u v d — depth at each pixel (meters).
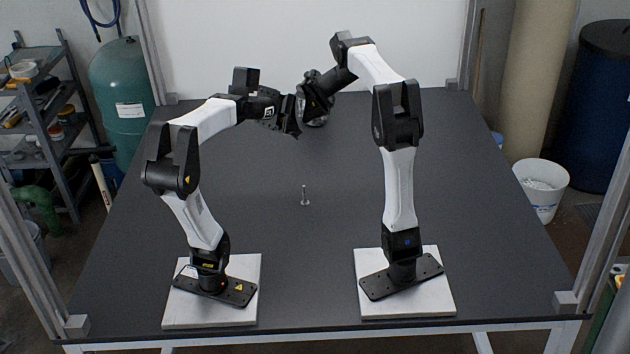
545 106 2.627
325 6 1.863
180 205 1.022
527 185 2.719
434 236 1.380
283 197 1.540
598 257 1.058
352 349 2.134
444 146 1.719
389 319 1.171
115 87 2.338
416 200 1.502
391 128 1.045
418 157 1.675
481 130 1.788
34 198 2.581
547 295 1.206
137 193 1.586
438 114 1.887
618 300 0.181
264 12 1.870
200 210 1.075
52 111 2.625
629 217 0.997
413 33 1.929
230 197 1.551
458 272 1.275
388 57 1.981
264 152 1.737
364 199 1.516
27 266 1.033
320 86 1.302
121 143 2.530
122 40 2.478
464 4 1.871
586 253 1.098
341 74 1.275
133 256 1.369
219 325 1.171
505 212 1.444
